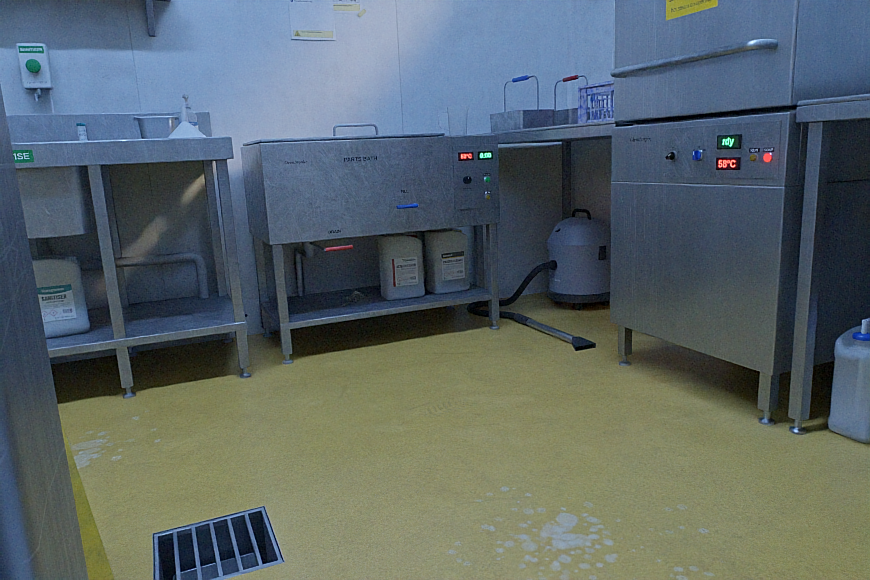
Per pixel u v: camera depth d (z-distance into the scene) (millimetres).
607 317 3130
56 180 2152
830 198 1775
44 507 62
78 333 2403
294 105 3048
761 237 1779
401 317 3320
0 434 53
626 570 1261
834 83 1711
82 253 2800
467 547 1359
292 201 2528
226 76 2908
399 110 3256
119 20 2706
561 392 2197
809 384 1778
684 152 1989
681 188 2023
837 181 1776
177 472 1753
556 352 2630
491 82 3431
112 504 1602
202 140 2268
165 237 2921
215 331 2417
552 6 3498
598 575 1250
